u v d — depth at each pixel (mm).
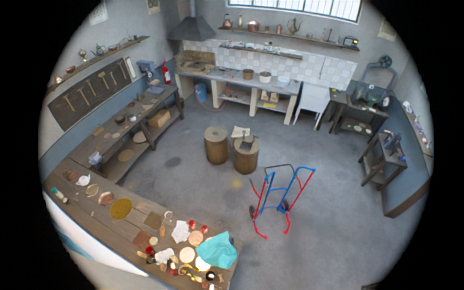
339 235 2403
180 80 4369
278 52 3474
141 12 2787
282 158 3403
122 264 1159
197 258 1508
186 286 1349
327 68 3440
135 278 869
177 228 1653
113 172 2854
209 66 4150
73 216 1691
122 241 1571
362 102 3431
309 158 3410
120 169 2902
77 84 2177
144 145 3299
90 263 581
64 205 1767
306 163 3324
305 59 3484
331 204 2746
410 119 2235
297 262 2178
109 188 1967
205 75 3950
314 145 3655
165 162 3301
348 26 2776
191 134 3841
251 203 2763
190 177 3080
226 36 3733
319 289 1940
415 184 2026
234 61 4083
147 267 1432
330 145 3662
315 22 2950
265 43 3433
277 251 2281
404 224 2428
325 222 2545
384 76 3085
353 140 3780
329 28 2929
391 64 2788
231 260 1446
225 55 4052
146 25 3003
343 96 3443
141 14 2805
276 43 3481
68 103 2128
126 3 2429
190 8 3337
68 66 1965
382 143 2629
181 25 3469
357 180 3056
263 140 3739
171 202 2752
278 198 2825
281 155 3455
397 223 2457
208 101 4749
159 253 1519
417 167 2071
